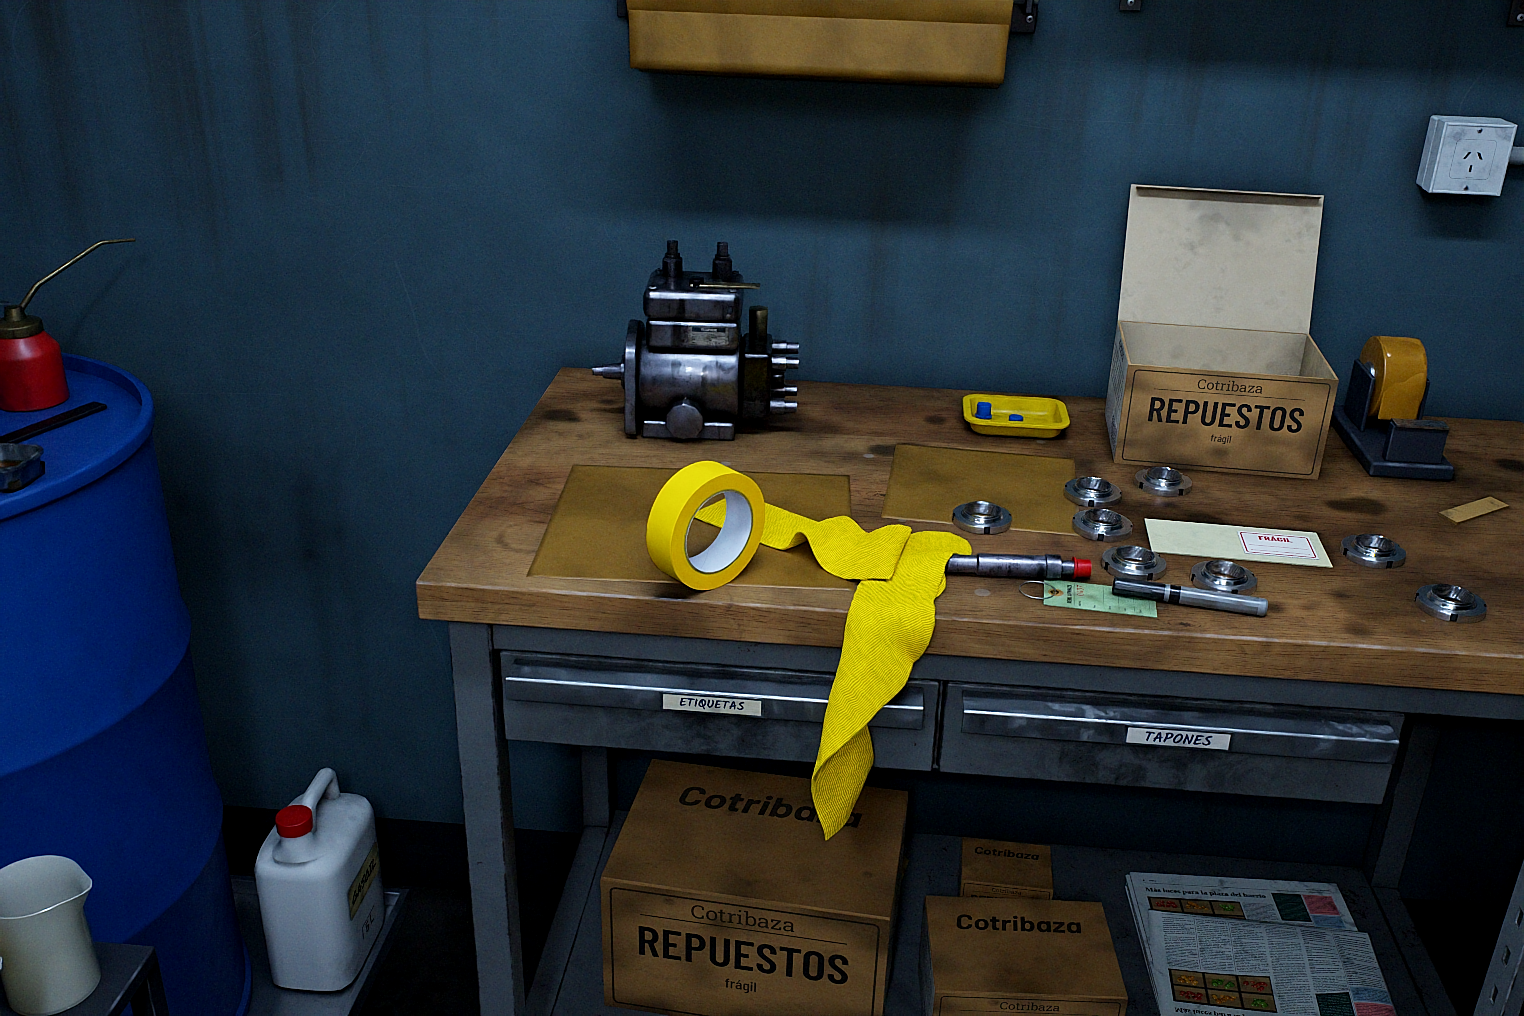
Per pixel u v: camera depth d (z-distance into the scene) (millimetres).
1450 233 1630
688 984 1671
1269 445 1521
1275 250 1620
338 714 2060
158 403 1867
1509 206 1611
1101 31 1568
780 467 1517
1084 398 1740
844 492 1462
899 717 1262
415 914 2131
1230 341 1637
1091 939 1668
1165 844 2033
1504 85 1556
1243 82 1578
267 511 1923
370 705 2048
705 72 1529
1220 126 1601
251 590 1980
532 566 1292
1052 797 2014
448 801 2111
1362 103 1577
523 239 1728
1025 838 2049
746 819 1728
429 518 1906
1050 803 2019
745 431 1608
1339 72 1565
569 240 1723
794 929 1607
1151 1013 1724
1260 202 1619
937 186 1657
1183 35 1563
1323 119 1588
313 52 1652
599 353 1783
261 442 1879
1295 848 2016
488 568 1286
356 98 1671
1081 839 2042
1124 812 2015
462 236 1733
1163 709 1265
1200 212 1628
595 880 1915
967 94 1610
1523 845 1981
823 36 1454
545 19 1614
